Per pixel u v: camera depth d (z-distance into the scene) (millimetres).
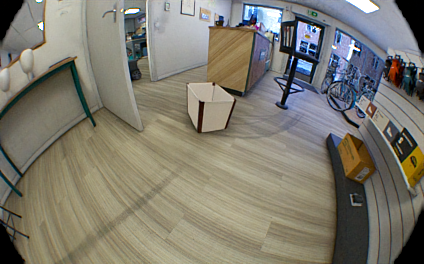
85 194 548
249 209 631
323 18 1742
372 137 543
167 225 538
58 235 230
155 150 932
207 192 711
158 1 1310
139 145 955
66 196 472
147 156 880
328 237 393
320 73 2910
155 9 1374
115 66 750
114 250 356
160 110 1372
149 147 949
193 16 2125
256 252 435
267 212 609
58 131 870
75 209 439
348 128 1419
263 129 1208
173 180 756
